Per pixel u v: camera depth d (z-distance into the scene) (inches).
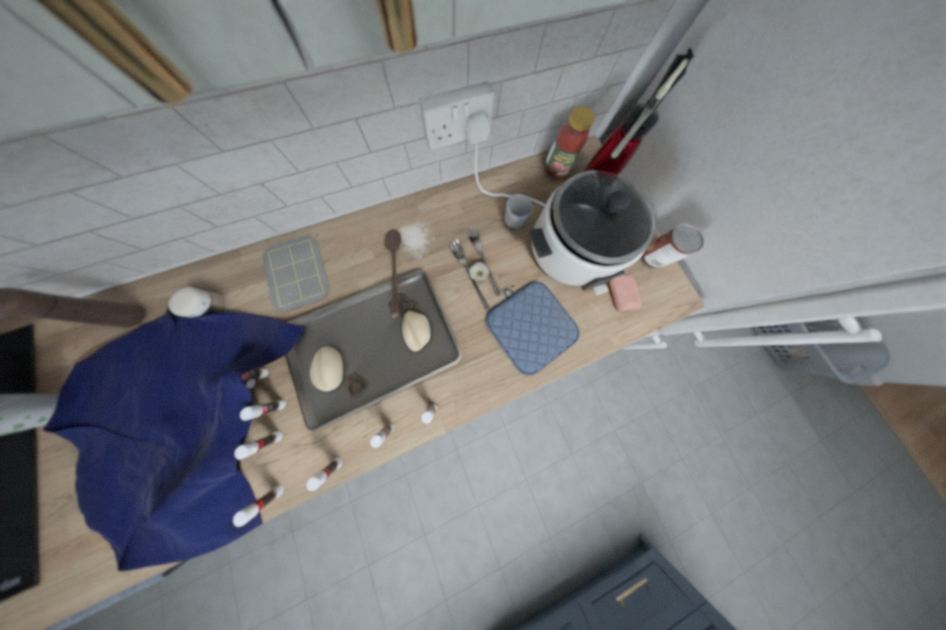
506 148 25.54
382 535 47.30
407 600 45.13
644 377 58.18
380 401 20.60
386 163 21.27
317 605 44.14
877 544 52.58
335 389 20.55
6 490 17.40
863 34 12.83
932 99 11.86
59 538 17.09
